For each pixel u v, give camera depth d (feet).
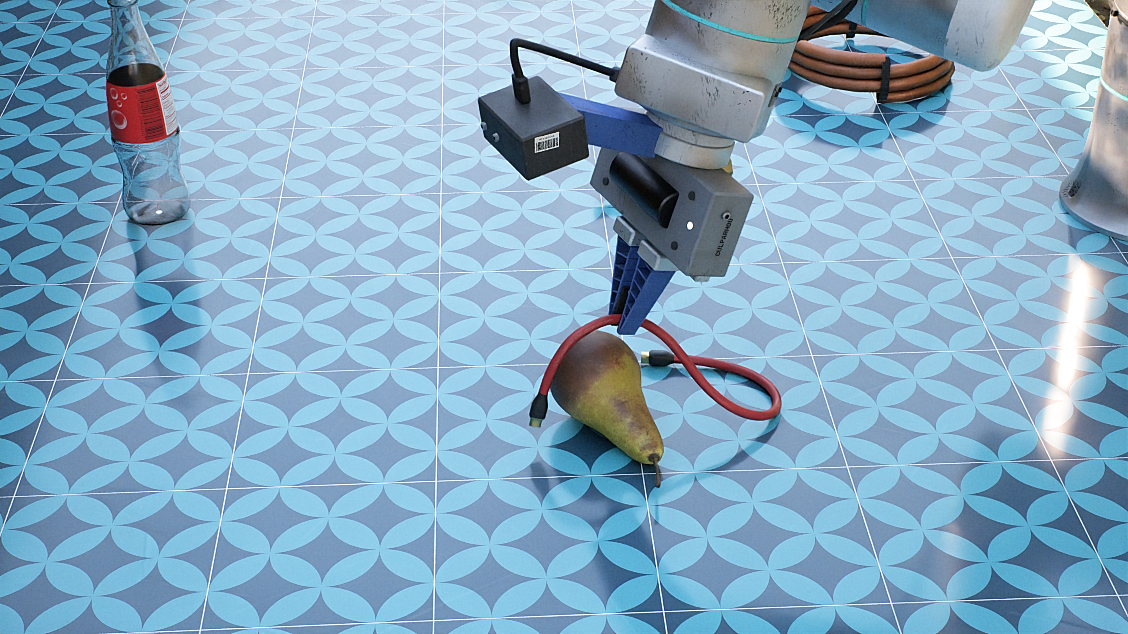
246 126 5.714
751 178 5.387
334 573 3.793
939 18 3.773
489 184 5.358
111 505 4.001
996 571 3.793
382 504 4.000
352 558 3.836
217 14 6.542
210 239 5.067
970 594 3.729
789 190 5.318
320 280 4.865
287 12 6.558
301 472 4.105
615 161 4.008
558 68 6.109
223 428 4.259
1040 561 3.822
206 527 3.931
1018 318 4.682
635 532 3.910
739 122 3.670
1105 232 5.068
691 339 4.597
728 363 4.453
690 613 3.679
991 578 3.774
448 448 4.185
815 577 3.777
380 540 3.889
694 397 4.366
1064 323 4.659
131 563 3.825
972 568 3.802
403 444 4.199
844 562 3.820
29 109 5.828
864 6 3.857
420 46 6.279
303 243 5.045
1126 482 4.064
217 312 4.721
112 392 4.394
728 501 4.005
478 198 5.280
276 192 5.317
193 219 5.171
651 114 3.875
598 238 5.065
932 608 3.691
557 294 4.796
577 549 3.860
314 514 3.969
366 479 4.081
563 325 4.659
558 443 4.200
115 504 4.004
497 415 4.302
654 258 3.959
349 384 4.421
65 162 5.493
